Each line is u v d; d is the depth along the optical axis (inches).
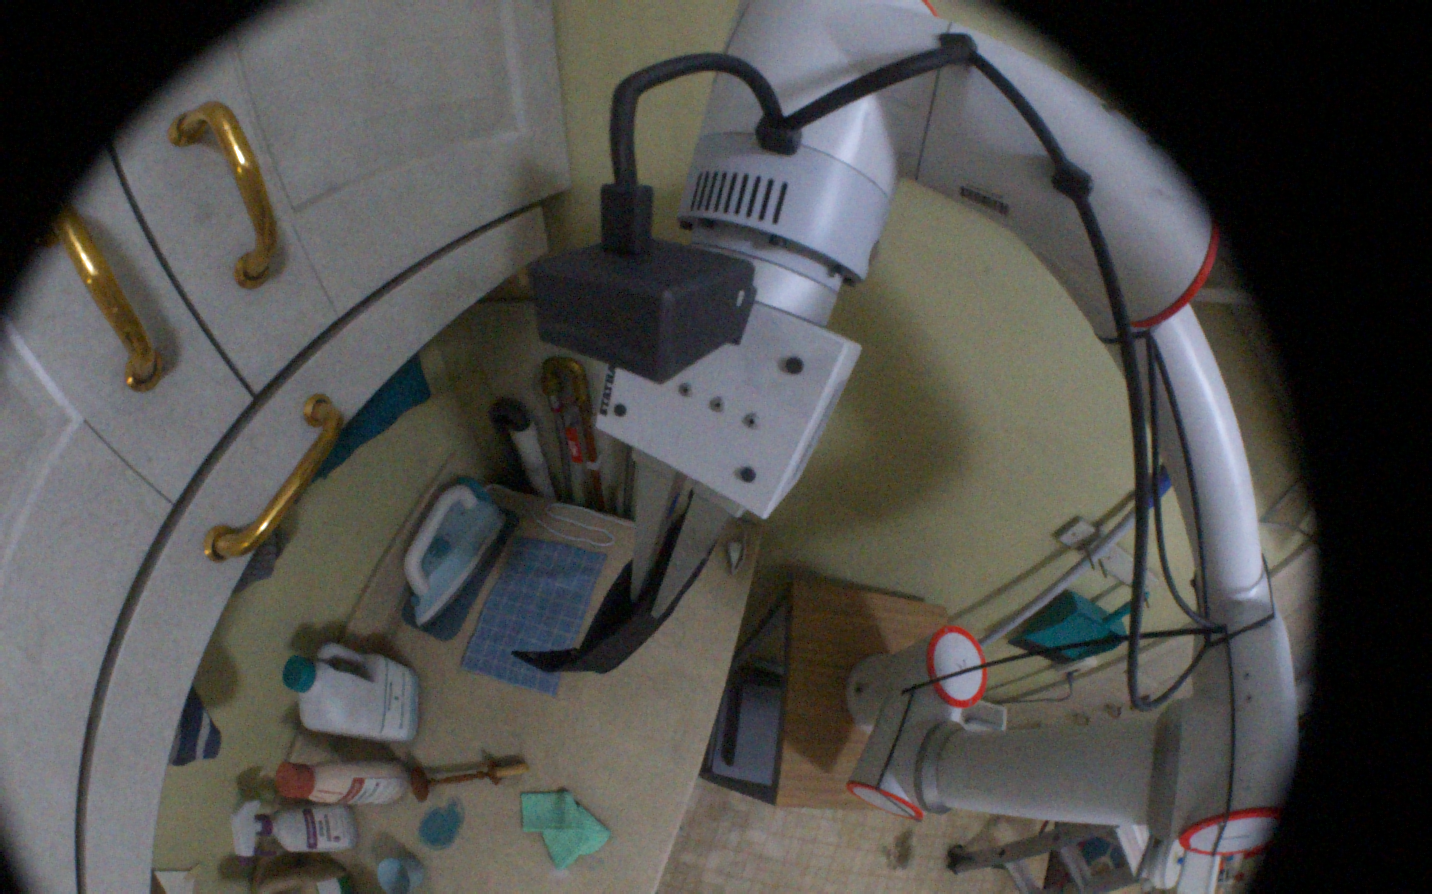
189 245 2.02
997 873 39.10
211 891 10.08
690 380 5.49
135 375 2.19
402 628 26.25
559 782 21.63
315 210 4.01
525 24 3.43
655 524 8.63
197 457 4.24
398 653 25.40
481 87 4.79
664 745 22.48
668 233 12.74
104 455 2.20
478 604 26.93
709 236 4.03
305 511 17.25
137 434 2.78
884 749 15.51
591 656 10.89
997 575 22.11
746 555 27.97
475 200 7.80
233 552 4.92
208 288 2.93
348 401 7.43
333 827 17.57
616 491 31.95
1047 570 18.87
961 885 39.86
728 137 2.73
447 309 9.17
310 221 4.08
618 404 6.42
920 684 15.79
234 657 14.05
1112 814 4.51
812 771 21.54
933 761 12.63
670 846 19.78
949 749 12.34
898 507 21.77
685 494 28.32
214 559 5.04
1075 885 20.99
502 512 30.23
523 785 21.54
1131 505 10.75
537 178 9.41
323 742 20.92
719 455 5.91
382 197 5.23
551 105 7.29
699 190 3.48
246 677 14.95
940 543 22.57
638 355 2.99
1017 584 21.67
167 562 3.99
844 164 2.47
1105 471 10.87
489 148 6.81
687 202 3.77
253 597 14.92
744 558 27.60
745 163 2.86
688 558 8.59
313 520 17.99
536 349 20.33
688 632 25.59
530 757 22.31
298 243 4.17
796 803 20.74
